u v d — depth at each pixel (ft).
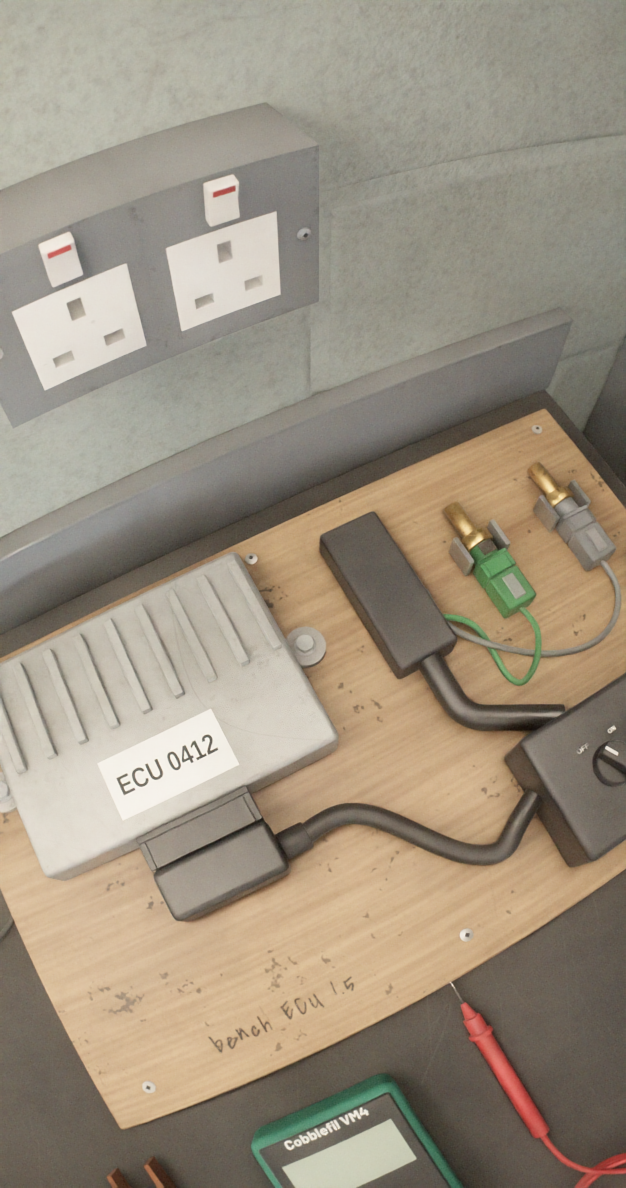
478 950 1.228
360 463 1.717
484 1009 1.228
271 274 0.955
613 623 1.478
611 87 1.051
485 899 1.269
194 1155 1.098
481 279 1.418
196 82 0.777
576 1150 1.081
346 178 1.041
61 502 1.382
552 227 1.361
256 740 1.295
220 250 0.906
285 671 1.349
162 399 1.290
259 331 1.263
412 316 1.427
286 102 0.866
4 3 0.553
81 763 1.274
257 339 1.278
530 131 1.095
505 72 0.952
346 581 1.471
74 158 0.795
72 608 1.584
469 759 1.384
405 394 1.560
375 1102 1.042
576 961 1.261
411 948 1.233
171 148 0.796
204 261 0.879
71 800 1.245
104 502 1.390
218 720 1.311
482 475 1.655
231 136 0.805
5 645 1.547
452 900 1.270
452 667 1.463
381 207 1.130
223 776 1.268
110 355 0.938
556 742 1.256
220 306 0.963
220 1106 1.147
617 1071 1.153
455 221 1.234
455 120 1.014
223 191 0.770
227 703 1.324
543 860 1.296
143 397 1.260
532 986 1.244
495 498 1.629
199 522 1.593
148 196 0.751
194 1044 1.154
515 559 1.564
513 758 1.320
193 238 0.838
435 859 1.304
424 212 1.182
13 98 0.673
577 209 1.339
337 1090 1.164
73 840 1.214
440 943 1.236
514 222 1.301
